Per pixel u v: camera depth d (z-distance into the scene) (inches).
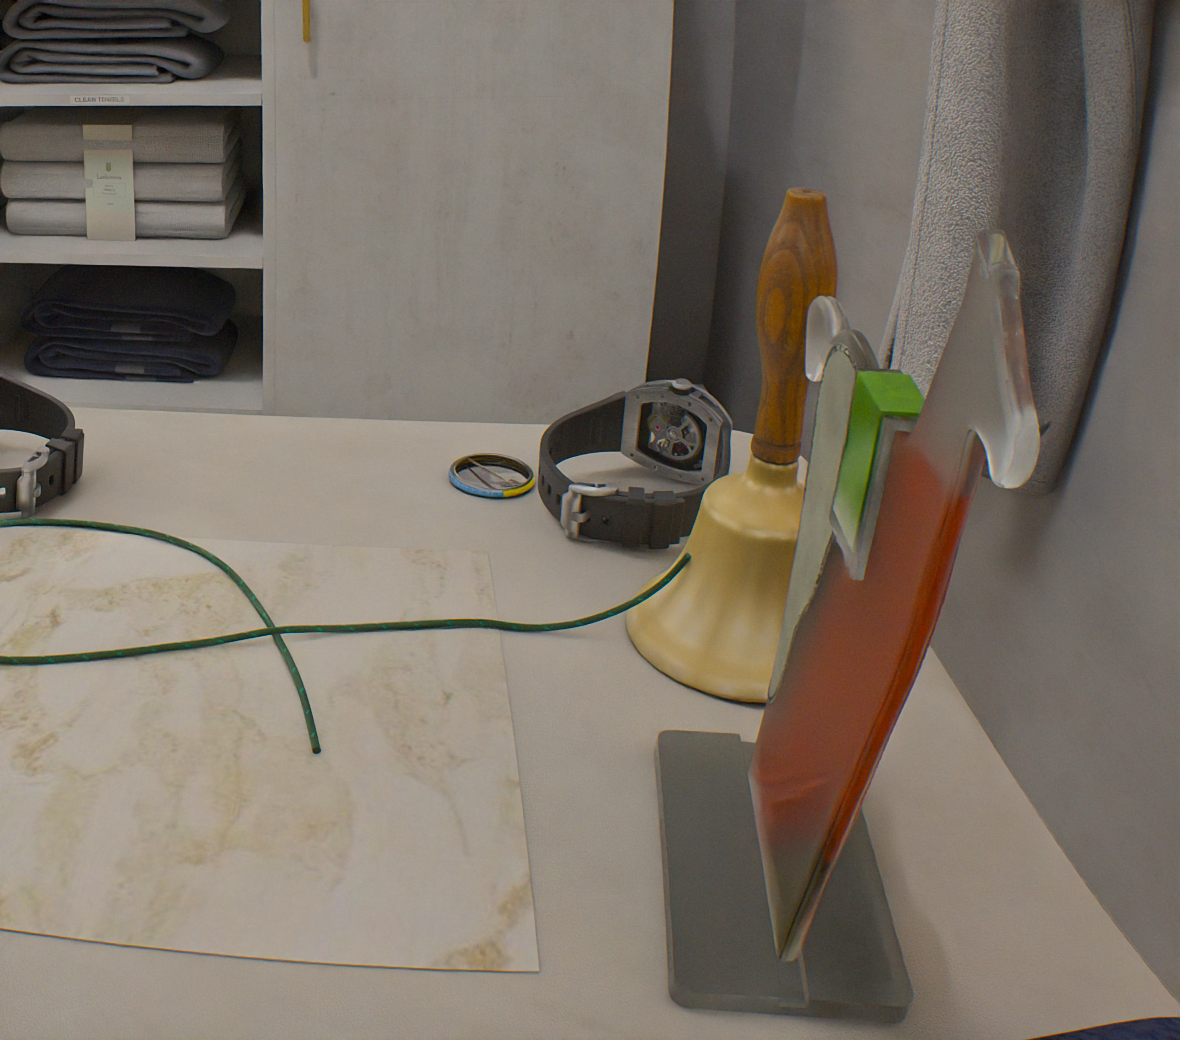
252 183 86.21
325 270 68.64
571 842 11.89
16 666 15.80
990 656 38.73
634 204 63.73
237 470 21.26
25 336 86.80
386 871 11.79
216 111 75.79
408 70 64.40
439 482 20.35
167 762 13.79
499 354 67.86
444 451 21.63
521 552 17.84
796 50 64.05
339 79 65.35
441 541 18.35
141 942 11.10
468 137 64.73
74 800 13.21
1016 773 35.60
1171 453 28.87
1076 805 31.75
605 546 17.78
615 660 14.97
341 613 16.61
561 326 66.60
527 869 11.57
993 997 9.03
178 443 22.56
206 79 72.92
